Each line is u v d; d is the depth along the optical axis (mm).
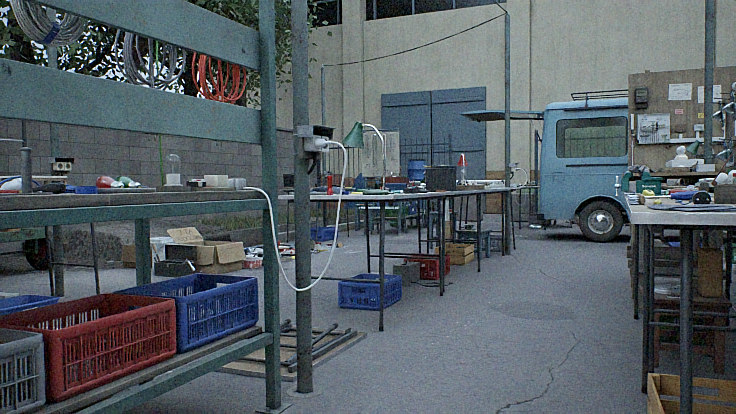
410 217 10650
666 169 3367
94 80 1381
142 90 1520
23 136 3972
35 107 1242
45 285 4742
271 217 1993
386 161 8976
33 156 6950
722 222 1029
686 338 1133
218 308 1872
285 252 6556
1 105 1173
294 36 2161
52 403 1337
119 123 1450
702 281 2483
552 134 7811
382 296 3140
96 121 1387
